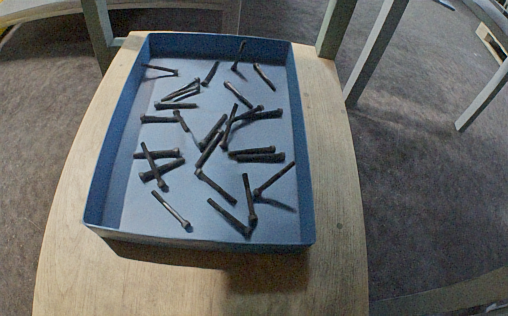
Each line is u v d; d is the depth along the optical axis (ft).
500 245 1.921
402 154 2.414
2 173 1.806
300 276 1.139
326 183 1.410
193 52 1.814
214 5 2.325
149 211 1.217
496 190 2.326
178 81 1.675
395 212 2.070
